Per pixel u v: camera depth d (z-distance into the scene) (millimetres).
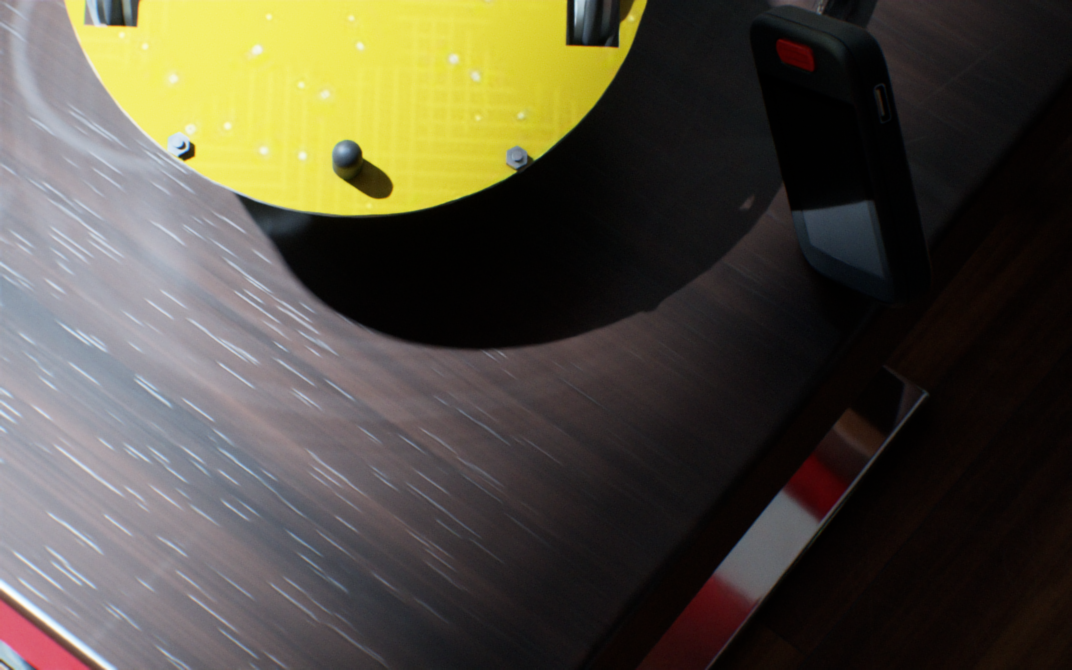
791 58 520
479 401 538
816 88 516
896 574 1333
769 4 587
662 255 555
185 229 559
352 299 550
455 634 513
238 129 519
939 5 586
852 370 555
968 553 1338
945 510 1351
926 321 1406
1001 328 1403
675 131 570
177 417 537
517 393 539
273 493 528
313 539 523
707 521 525
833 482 1347
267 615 515
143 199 563
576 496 527
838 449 1356
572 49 527
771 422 535
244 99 520
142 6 523
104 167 567
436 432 535
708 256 555
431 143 520
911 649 1313
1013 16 585
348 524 525
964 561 1336
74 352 545
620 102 574
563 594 517
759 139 569
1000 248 1428
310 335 546
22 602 517
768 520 1336
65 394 540
